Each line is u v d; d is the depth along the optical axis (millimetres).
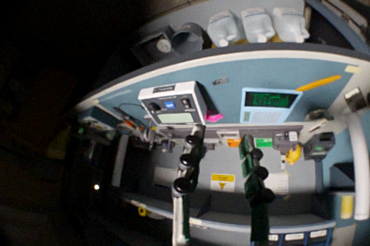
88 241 589
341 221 459
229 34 633
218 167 831
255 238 81
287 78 255
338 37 354
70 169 1552
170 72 283
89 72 826
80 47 909
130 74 319
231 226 469
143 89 338
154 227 788
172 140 844
